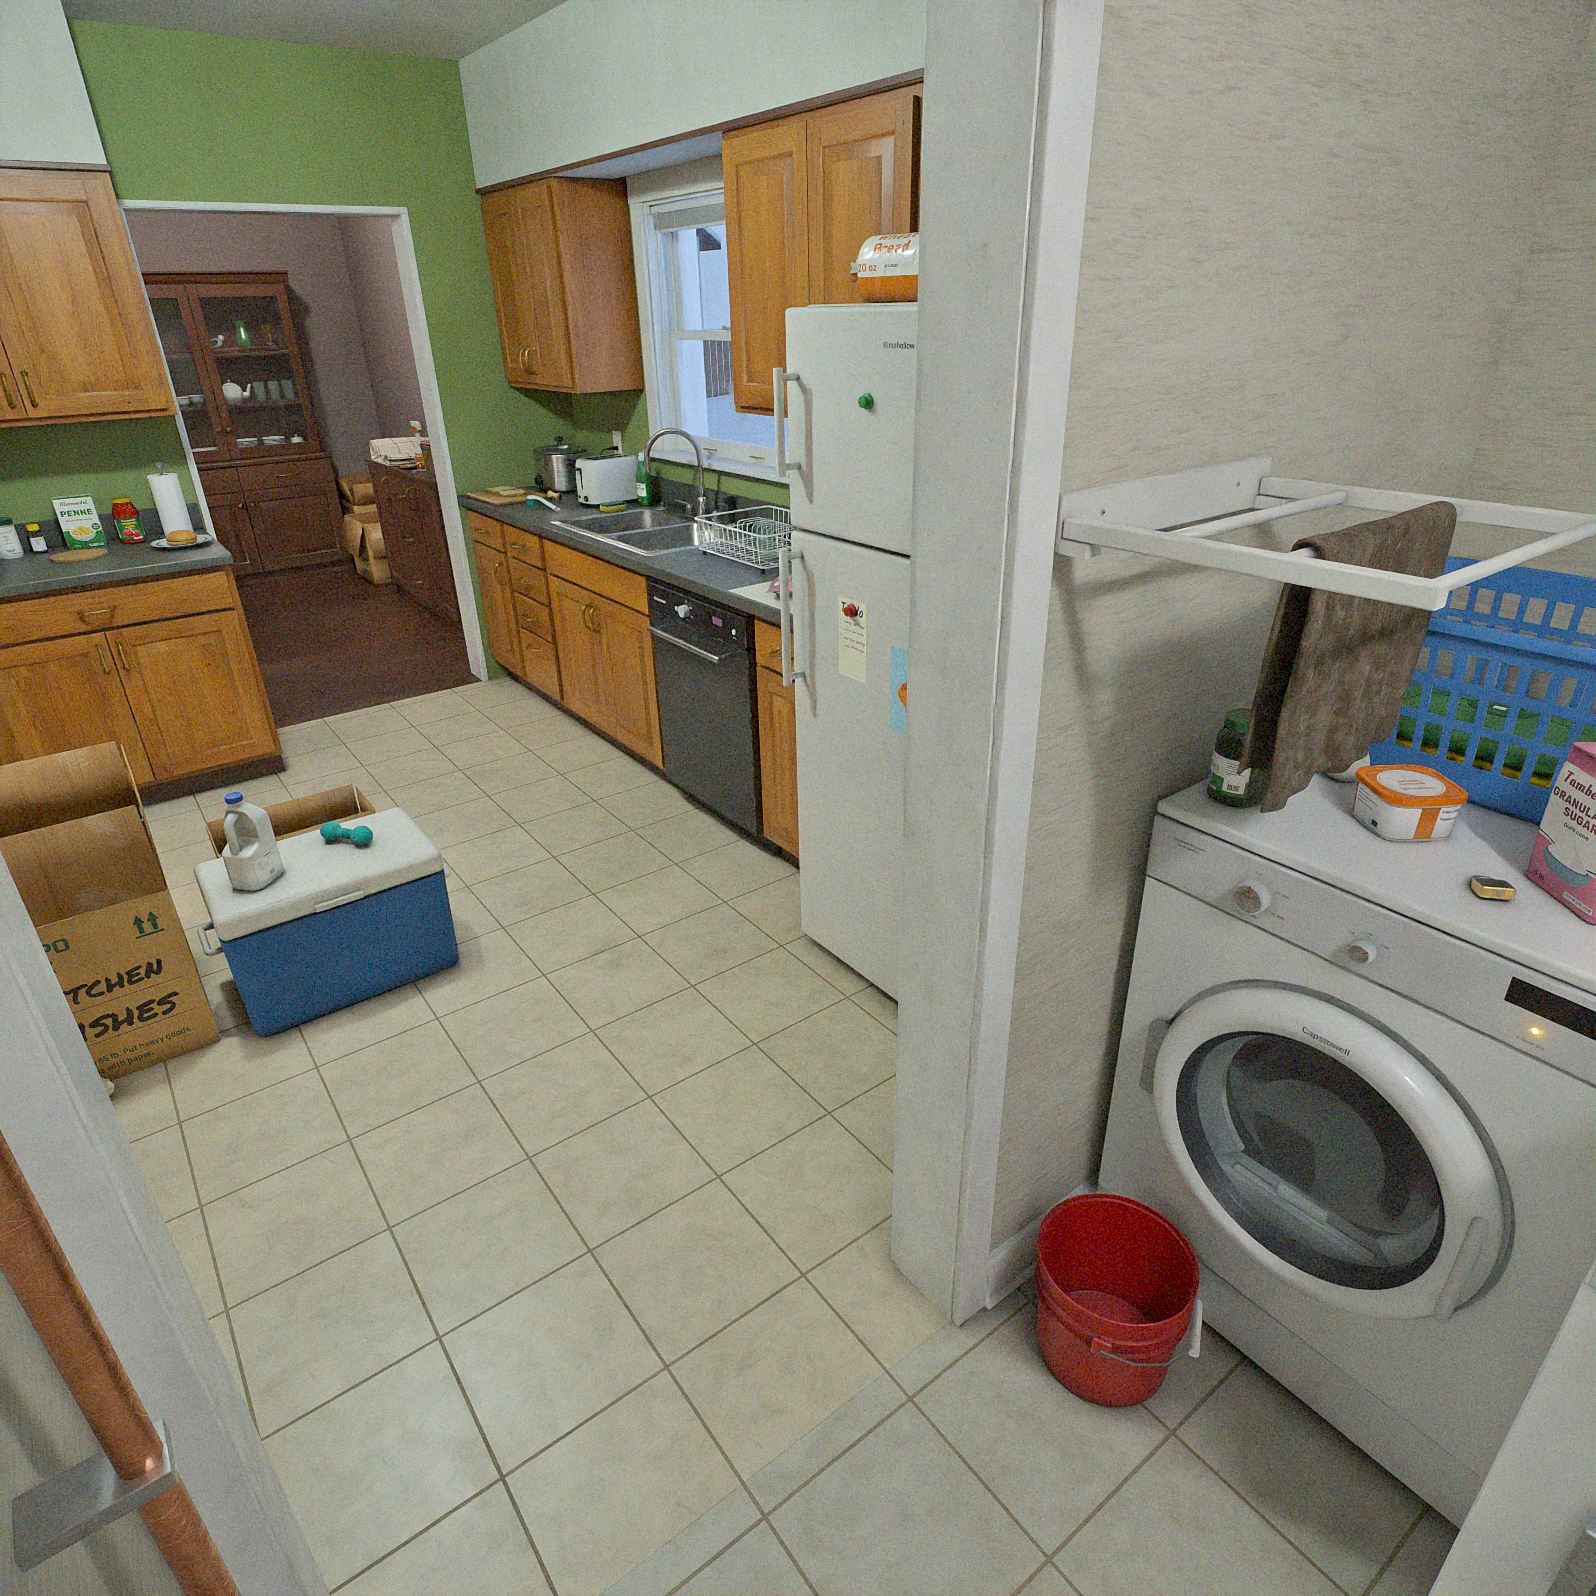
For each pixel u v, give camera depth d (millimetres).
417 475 5592
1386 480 1703
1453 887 1297
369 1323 1851
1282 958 1442
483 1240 2009
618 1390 1724
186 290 6234
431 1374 1759
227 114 3674
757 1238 1997
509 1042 2550
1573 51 1578
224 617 3700
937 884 1479
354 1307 1881
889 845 2418
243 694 3831
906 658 2168
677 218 3708
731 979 2764
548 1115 2316
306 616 6193
